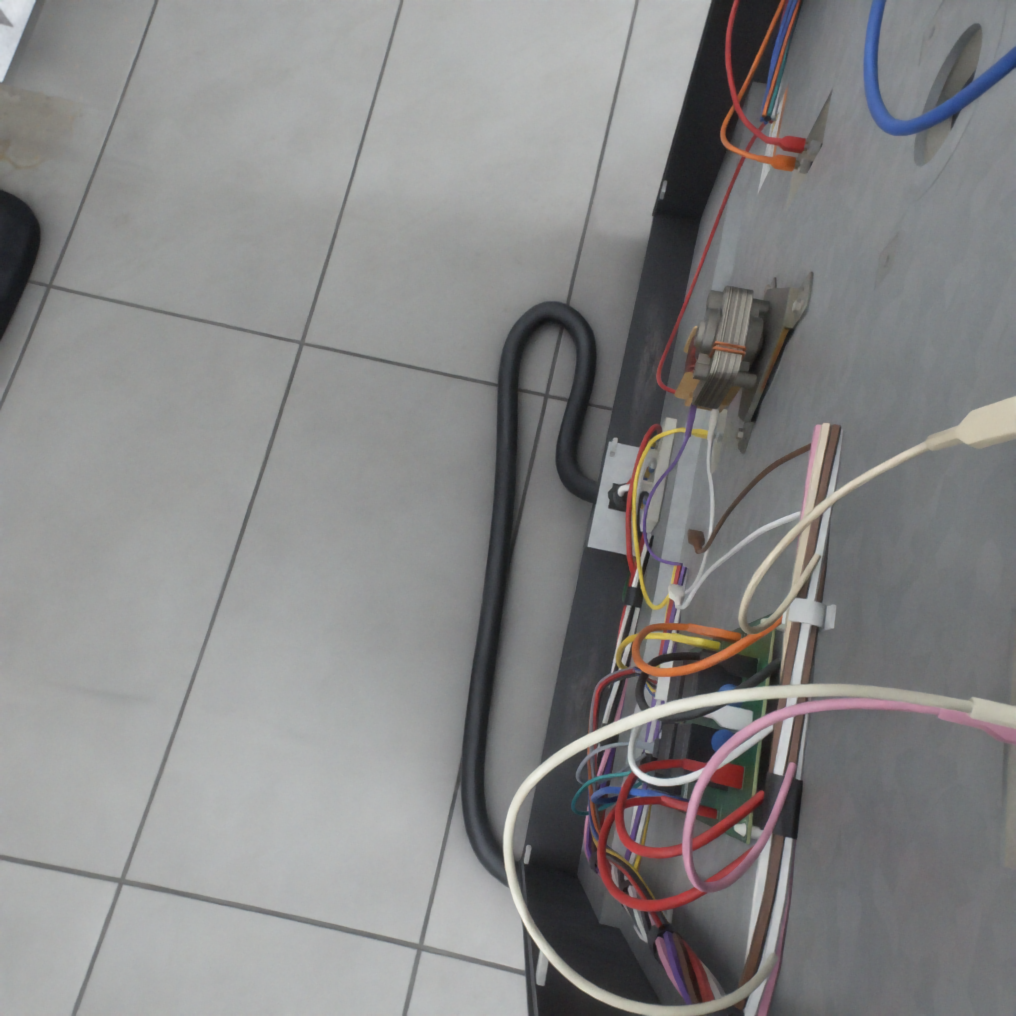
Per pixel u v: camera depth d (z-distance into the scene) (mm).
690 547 647
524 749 893
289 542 950
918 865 217
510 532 937
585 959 508
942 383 263
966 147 291
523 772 887
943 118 191
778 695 162
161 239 1049
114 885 858
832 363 382
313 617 928
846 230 412
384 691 908
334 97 1105
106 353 1008
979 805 196
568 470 927
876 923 233
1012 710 169
